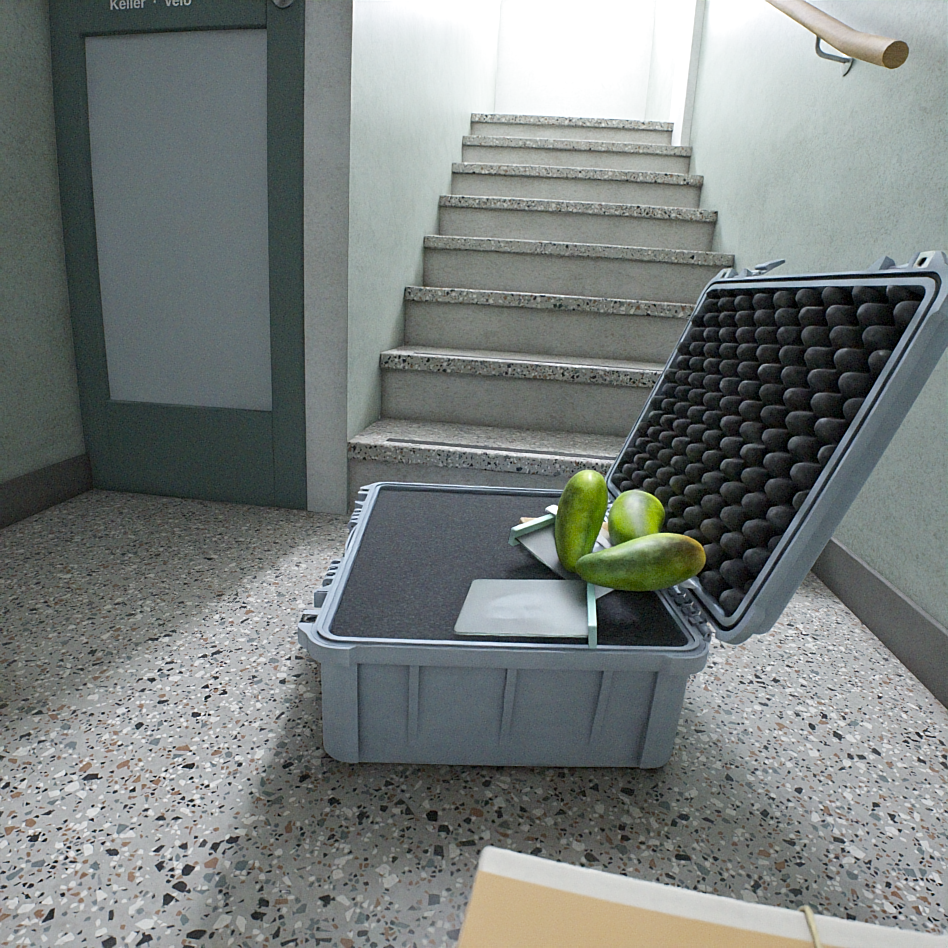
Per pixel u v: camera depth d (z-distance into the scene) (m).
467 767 0.626
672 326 1.669
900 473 0.921
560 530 0.722
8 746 0.598
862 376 0.546
